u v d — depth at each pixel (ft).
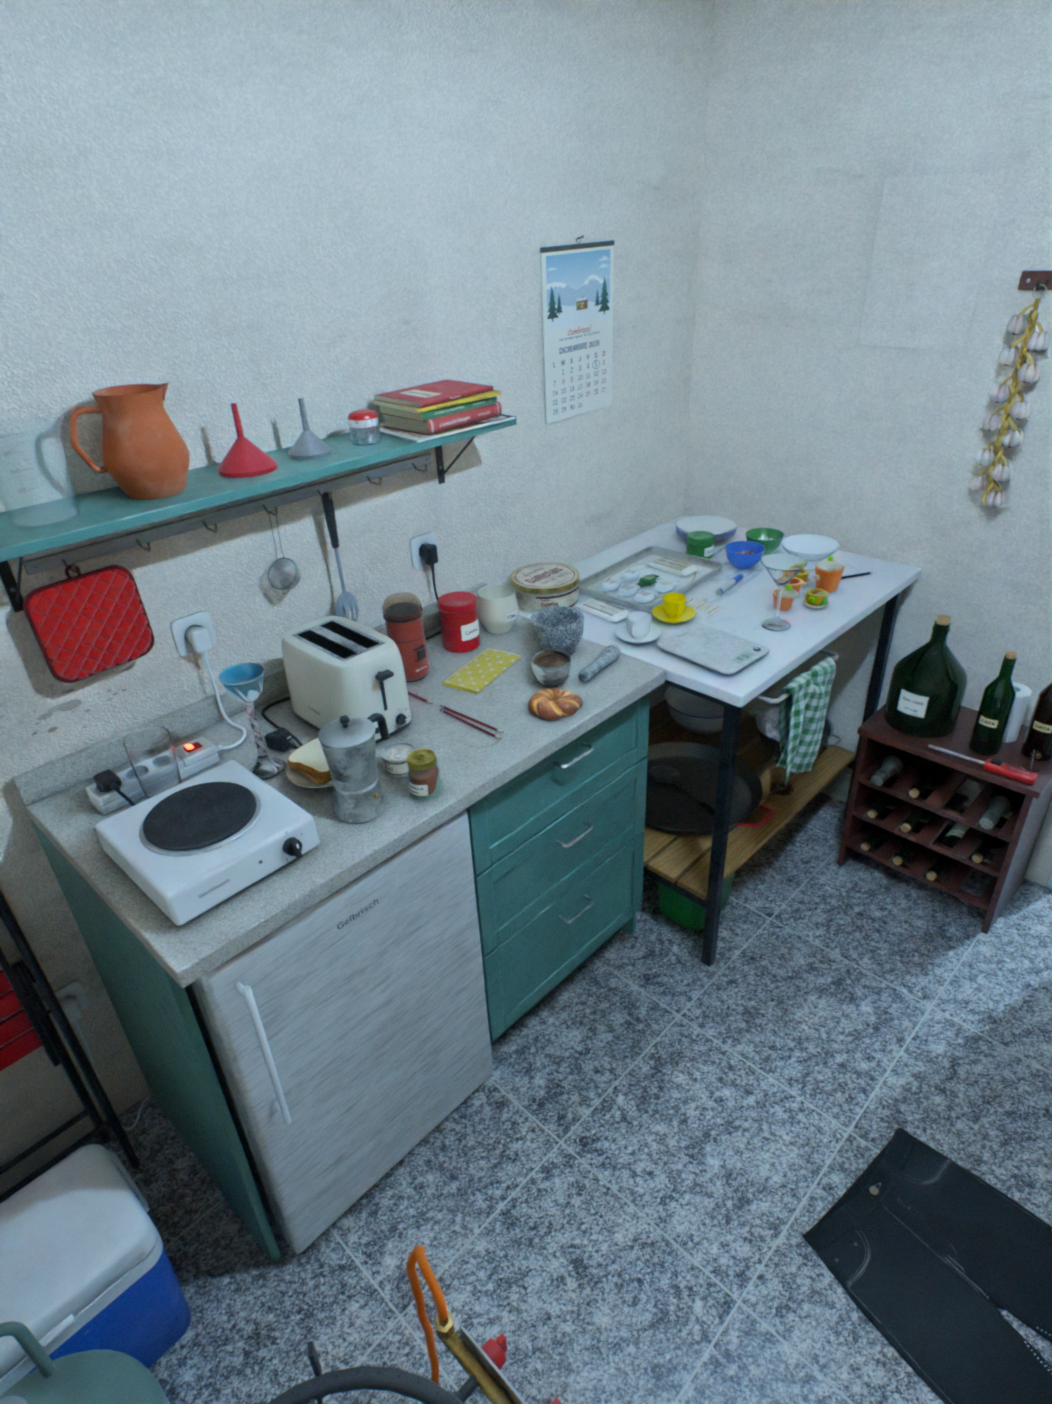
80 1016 5.947
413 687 6.290
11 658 4.953
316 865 4.617
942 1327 5.223
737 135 7.554
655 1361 5.130
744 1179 6.019
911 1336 5.184
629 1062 6.846
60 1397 3.817
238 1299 5.509
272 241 5.235
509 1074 6.794
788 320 7.875
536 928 6.530
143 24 4.424
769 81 7.211
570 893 6.732
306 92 5.100
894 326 7.275
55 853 5.126
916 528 7.822
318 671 5.424
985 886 8.408
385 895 4.977
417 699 6.134
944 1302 5.335
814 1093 6.562
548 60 6.256
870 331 7.422
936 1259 5.535
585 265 7.151
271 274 5.295
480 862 5.699
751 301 8.047
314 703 5.637
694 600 7.440
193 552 5.525
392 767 5.260
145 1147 6.414
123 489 4.763
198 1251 5.768
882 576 7.727
